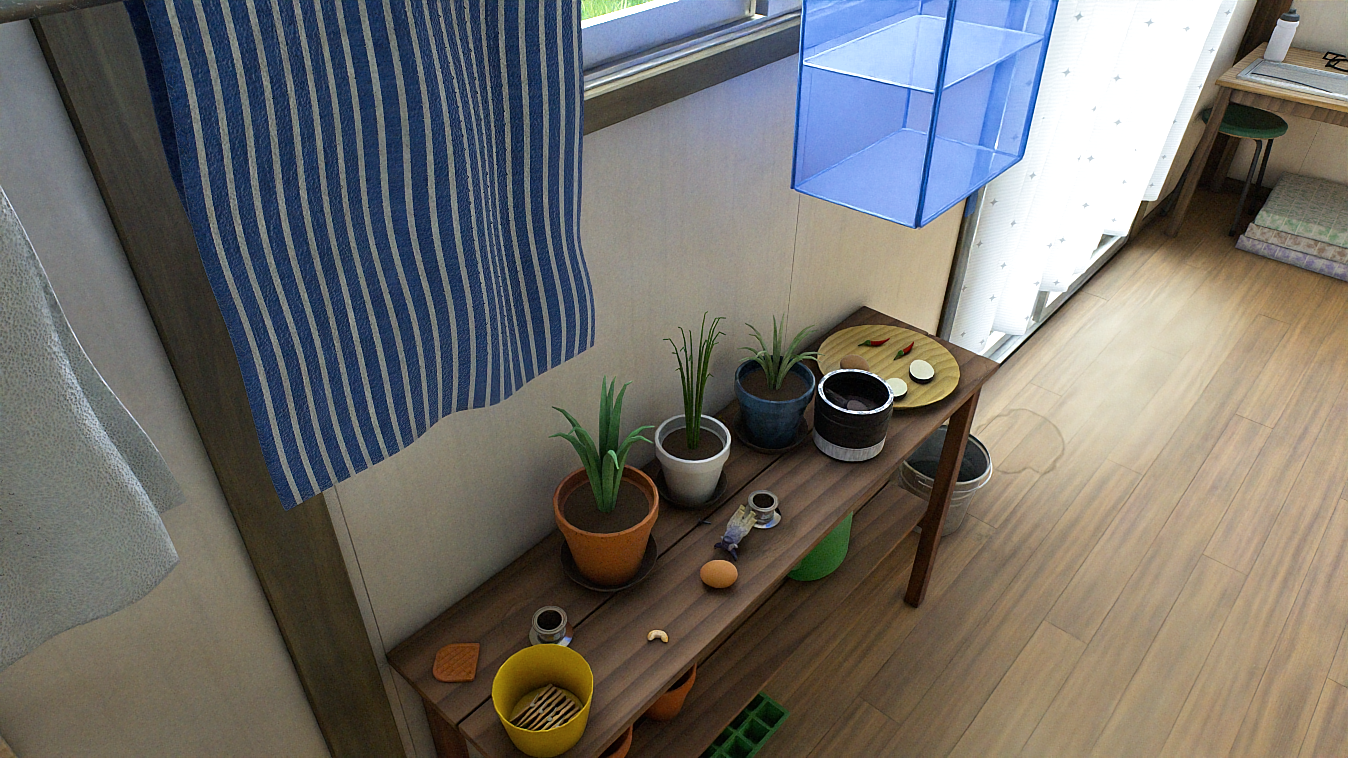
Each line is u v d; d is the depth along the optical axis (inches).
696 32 51.34
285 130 22.96
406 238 27.14
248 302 24.27
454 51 25.73
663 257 54.53
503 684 46.14
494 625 51.75
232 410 36.16
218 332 34.33
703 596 53.47
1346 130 149.82
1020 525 97.86
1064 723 78.74
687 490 58.13
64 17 26.57
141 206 30.36
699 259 57.51
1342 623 87.41
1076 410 113.94
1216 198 163.50
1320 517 98.89
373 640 49.07
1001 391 117.09
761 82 54.66
